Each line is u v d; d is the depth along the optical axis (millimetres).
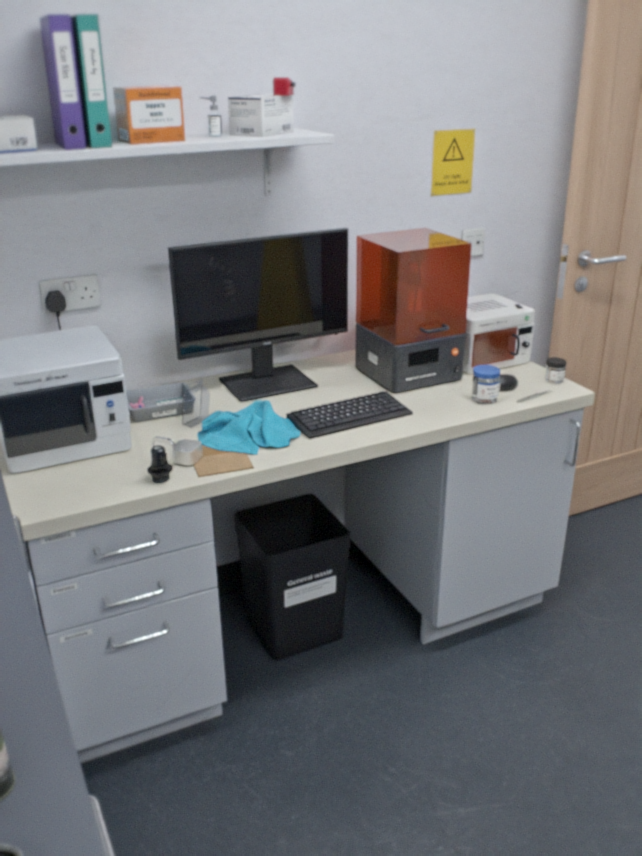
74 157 1728
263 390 2179
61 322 2076
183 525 1791
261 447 1897
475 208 2499
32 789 853
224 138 1918
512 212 2567
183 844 1792
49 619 1734
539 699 2185
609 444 2976
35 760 889
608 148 2438
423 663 2321
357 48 2136
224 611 2545
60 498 1690
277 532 2447
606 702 2170
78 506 1660
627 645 2377
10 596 1160
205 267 2032
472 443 2081
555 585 2470
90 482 1752
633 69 2365
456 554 2218
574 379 2751
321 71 2118
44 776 869
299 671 2296
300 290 2175
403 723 2114
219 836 1810
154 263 2123
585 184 2444
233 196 2146
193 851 1776
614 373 2838
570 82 2472
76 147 1736
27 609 1133
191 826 1834
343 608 2363
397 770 1975
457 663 2319
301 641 2342
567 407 2151
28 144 1715
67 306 2056
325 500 2688
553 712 2141
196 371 2298
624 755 2004
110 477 1771
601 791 1907
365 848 1779
